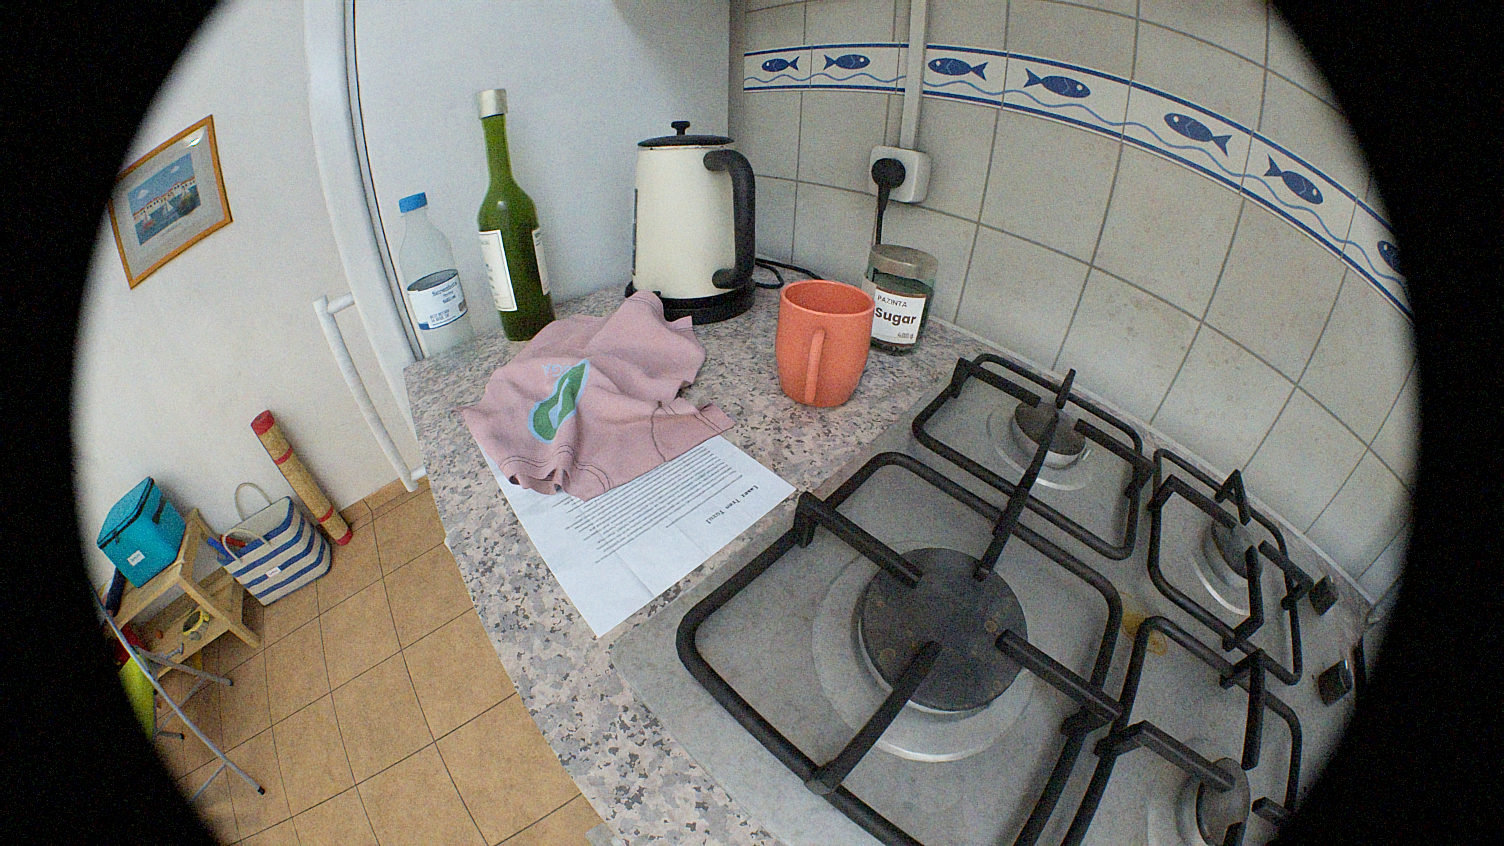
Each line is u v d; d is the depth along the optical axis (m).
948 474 0.307
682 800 0.144
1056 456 0.301
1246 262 0.209
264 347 0.779
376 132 0.282
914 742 0.158
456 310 0.396
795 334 0.338
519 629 0.207
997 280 0.458
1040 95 0.304
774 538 0.262
